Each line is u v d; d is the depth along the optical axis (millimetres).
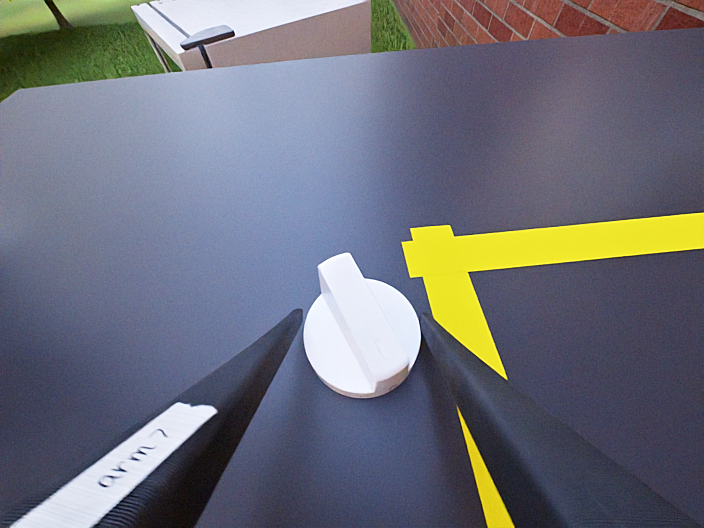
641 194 158
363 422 100
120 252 154
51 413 108
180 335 124
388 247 146
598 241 140
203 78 286
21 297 140
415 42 2658
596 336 113
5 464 98
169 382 112
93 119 248
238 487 91
